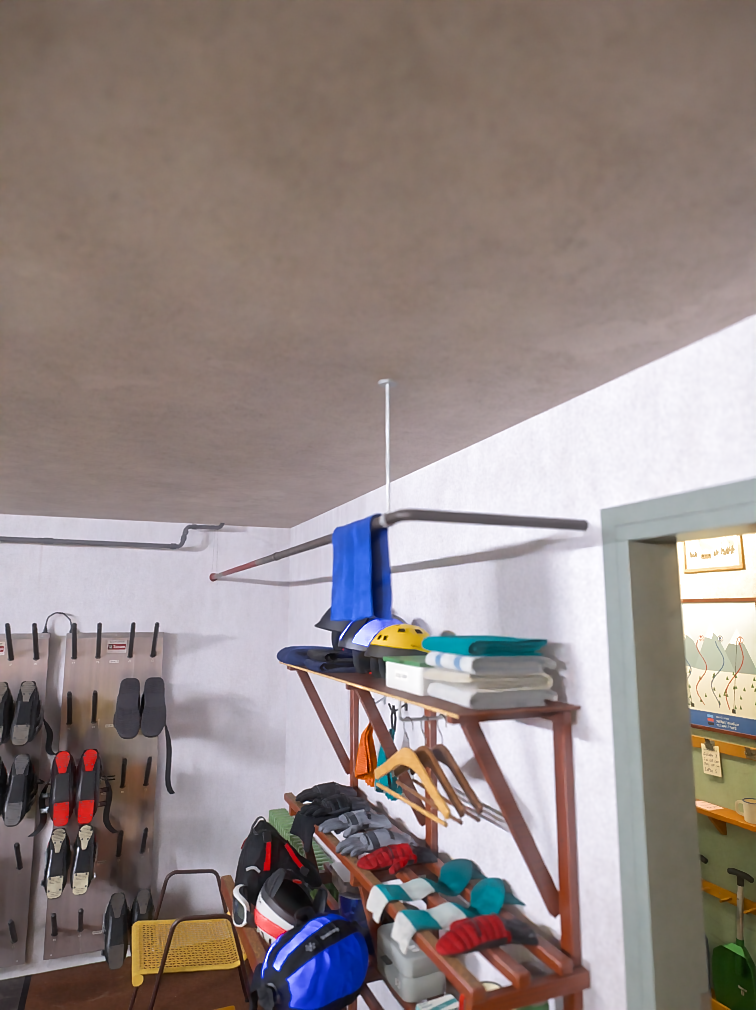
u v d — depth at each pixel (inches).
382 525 56.37
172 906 138.95
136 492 112.44
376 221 34.16
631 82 25.09
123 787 136.49
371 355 52.15
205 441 78.60
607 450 57.90
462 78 24.92
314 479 101.41
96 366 54.40
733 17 22.28
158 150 28.82
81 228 34.71
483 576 76.02
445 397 62.44
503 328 47.15
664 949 50.04
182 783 143.42
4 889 125.93
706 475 47.92
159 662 143.18
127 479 101.30
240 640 153.00
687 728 54.23
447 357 52.57
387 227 34.69
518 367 54.73
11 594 136.09
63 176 30.52
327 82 25.11
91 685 137.27
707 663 121.02
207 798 144.95
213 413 67.44
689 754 53.90
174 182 31.00
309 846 89.34
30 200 32.31
